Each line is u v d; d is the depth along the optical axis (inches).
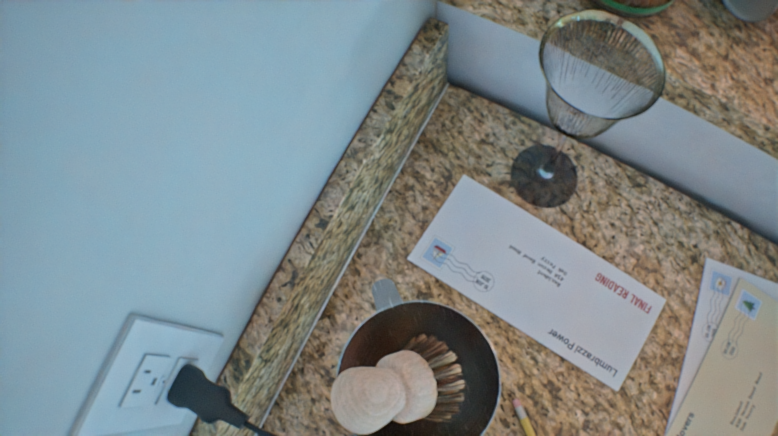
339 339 18.78
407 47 16.89
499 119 20.51
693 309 18.70
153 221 8.75
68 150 6.19
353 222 17.86
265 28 9.10
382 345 14.93
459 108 20.65
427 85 18.33
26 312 6.64
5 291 6.12
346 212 16.58
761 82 14.09
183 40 7.27
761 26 14.54
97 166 6.84
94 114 6.33
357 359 14.39
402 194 19.91
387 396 12.44
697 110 14.93
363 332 14.25
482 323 18.79
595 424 17.92
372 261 19.37
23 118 5.31
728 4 14.60
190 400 11.56
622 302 18.75
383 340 14.86
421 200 19.84
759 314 18.42
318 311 18.88
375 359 14.94
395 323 14.66
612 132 19.30
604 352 18.38
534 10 14.69
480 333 13.95
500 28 16.83
